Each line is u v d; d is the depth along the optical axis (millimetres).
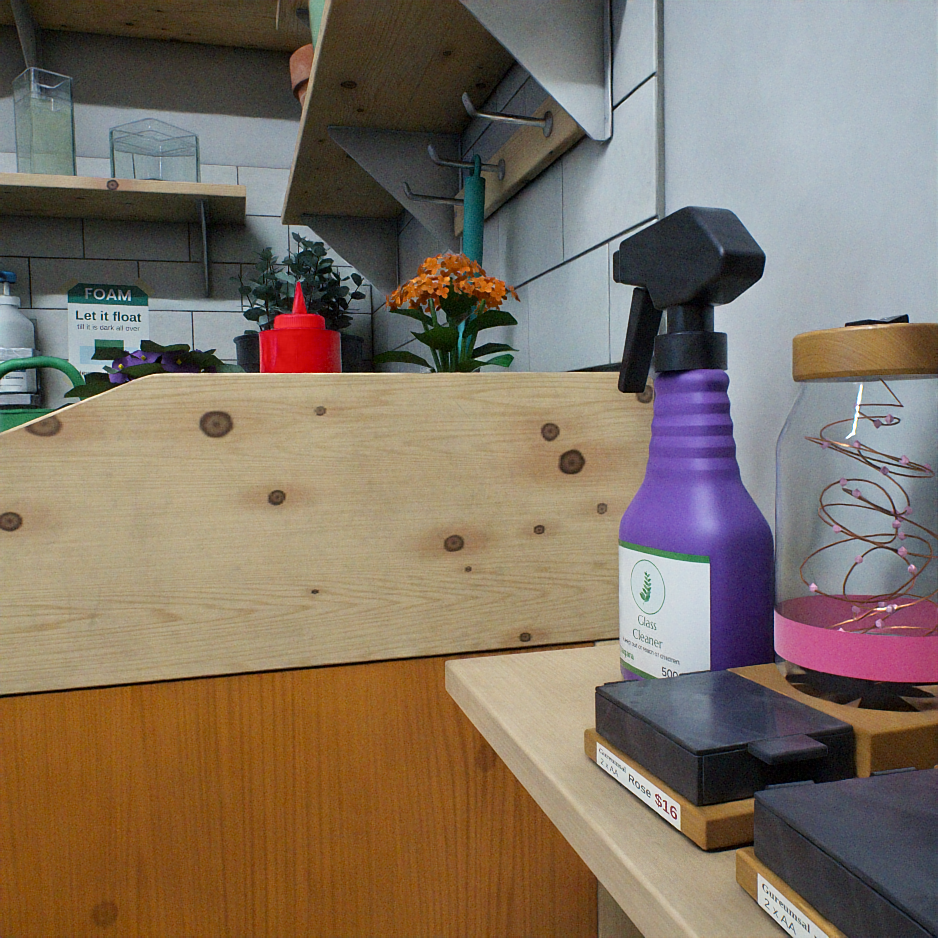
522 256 903
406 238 1494
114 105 1738
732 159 536
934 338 304
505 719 396
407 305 1505
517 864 615
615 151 679
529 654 506
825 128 452
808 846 217
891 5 405
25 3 1585
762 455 516
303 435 560
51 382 1724
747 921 233
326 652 570
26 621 522
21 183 1487
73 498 525
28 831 529
